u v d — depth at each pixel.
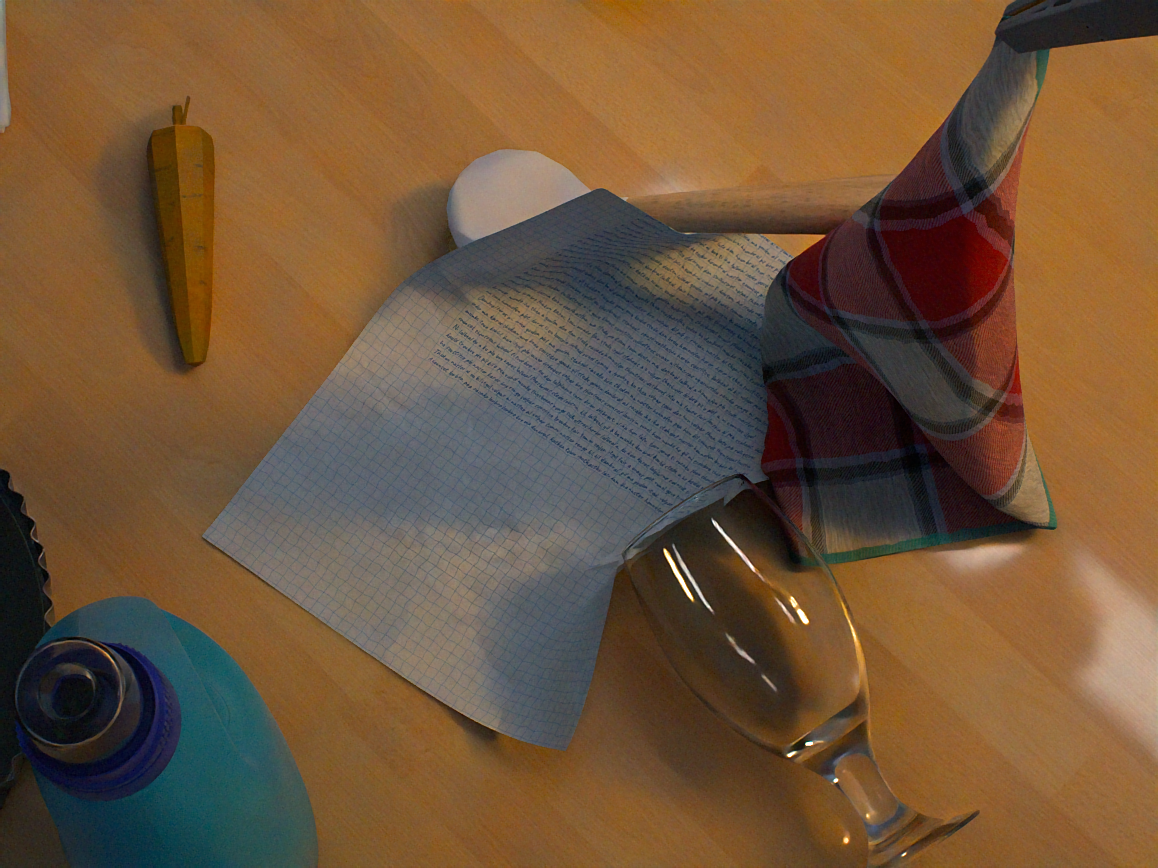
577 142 1.016
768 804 0.907
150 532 0.949
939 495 0.953
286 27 1.038
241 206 1.004
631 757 0.914
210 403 0.970
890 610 0.936
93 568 0.943
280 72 1.029
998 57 0.666
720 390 0.971
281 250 0.996
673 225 0.933
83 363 0.977
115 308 0.986
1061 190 1.007
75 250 0.997
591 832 0.903
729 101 1.024
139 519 0.951
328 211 1.003
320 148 1.015
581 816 0.905
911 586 0.940
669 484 0.956
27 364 0.977
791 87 1.026
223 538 0.946
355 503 0.953
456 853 0.900
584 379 0.973
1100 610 0.936
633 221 0.926
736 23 1.038
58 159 1.013
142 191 1.007
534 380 0.973
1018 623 0.934
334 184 1.008
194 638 0.819
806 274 0.879
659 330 0.982
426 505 0.952
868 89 1.026
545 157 0.979
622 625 0.934
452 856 0.899
